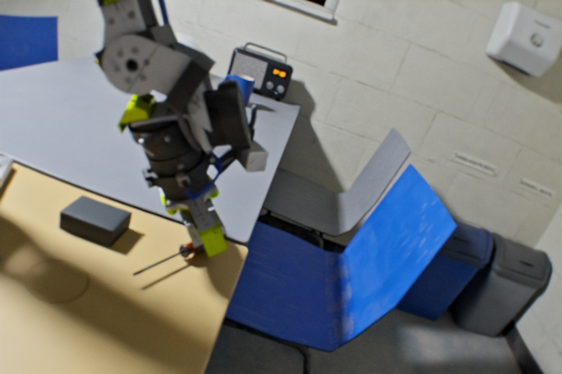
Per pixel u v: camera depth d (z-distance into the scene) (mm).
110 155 644
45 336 300
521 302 1629
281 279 952
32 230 413
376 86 1608
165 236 489
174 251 468
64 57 1722
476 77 1541
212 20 1587
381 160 1397
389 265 847
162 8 369
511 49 1347
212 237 368
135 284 398
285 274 977
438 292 1662
